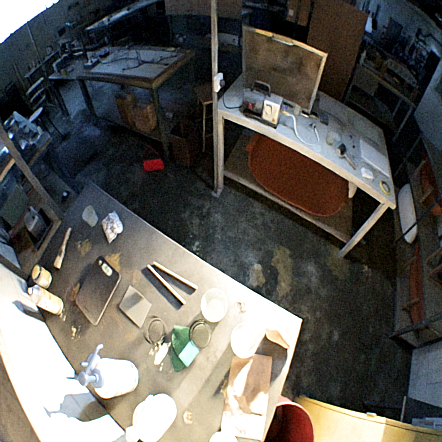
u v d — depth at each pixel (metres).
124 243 0.835
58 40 3.505
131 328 0.678
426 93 3.008
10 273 0.610
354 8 1.850
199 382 0.607
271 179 1.880
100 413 0.497
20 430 0.094
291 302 1.587
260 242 1.836
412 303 1.243
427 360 1.011
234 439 0.498
